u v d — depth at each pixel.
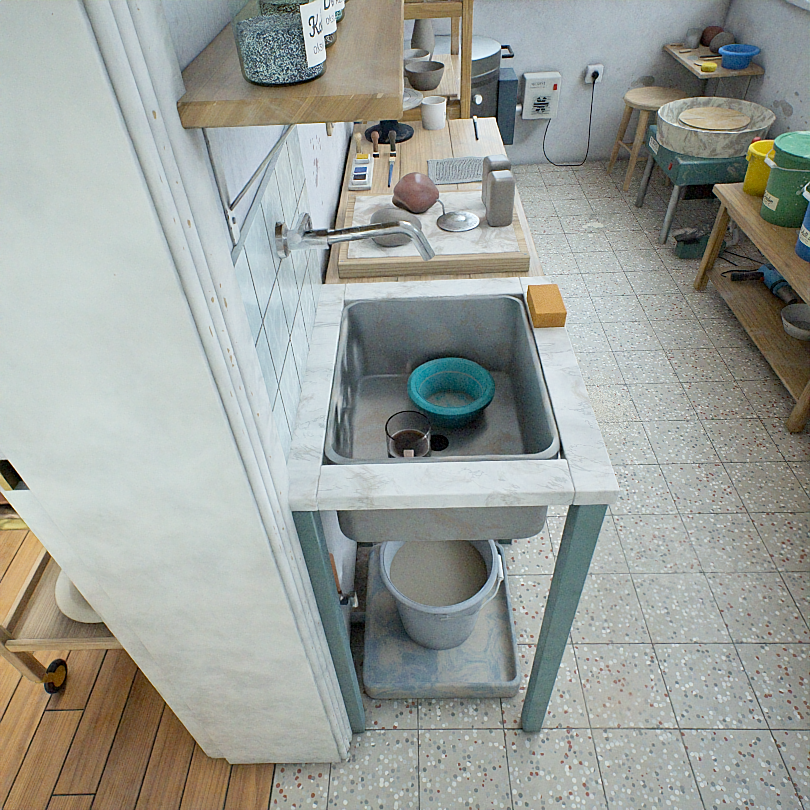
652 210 3.279
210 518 0.751
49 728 1.465
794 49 2.715
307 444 0.892
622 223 3.189
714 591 1.639
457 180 1.603
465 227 1.322
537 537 1.788
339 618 1.071
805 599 1.612
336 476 0.844
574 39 3.360
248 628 0.946
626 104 3.375
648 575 1.682
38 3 0.384
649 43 3.373
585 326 2.542
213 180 0.623
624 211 3.287
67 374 0.592
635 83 3.509
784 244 2.076
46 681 1.458
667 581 1.666
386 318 1.189
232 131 0.694
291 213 0.945
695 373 2.291
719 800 1.294
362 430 1.173
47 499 0.726
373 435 1.162
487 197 1.303
